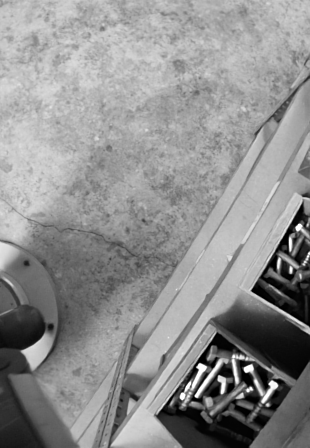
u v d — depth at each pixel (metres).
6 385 0.078
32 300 1.252
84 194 1.325
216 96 1.351
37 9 1.378
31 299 1.252
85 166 1.332
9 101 1.349
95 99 1.349
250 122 1.345
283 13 1.380
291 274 0.480
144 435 0.477
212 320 0.475
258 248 0.496
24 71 1.358
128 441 0.477
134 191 1.326
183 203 1.323
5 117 1.345
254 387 0.477
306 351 0.486
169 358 0.502
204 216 1.320
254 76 1.358
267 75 1.358
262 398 0.450
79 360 1.284
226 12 1.378
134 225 1.318
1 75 1.357
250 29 1.373
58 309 1.262
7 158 1.333
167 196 1.325
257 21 1.376
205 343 0.427
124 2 1.379
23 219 1.318
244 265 0.494
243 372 0.479
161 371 0.496
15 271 1.259
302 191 0.501
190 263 1.170
